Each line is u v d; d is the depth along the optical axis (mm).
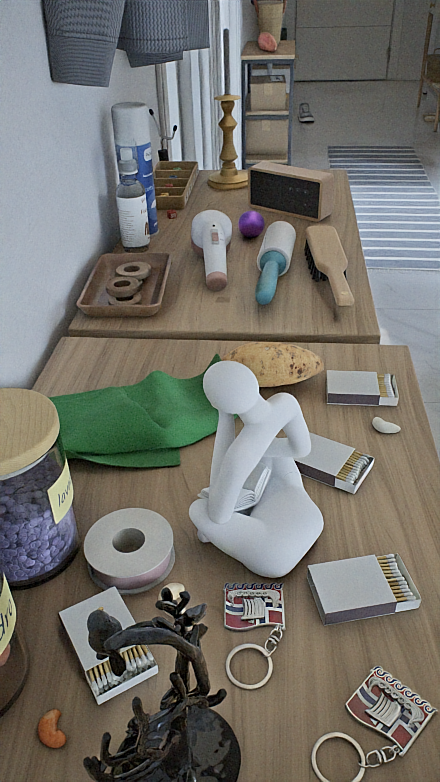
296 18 6012
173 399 670
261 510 516
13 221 693
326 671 437
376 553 518
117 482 595
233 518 493
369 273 2771
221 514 475
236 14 3258
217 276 885
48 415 466
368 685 425
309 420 661
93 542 508
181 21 810
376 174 3857
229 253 1011
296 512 509
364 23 5982
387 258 2879
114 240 1102
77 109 890
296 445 516
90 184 959
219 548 503
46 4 744
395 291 2627
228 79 1184
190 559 519
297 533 498
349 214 1132
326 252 914
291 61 3512
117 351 783
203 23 825
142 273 904
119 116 965
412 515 550
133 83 1200
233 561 516
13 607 415
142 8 785
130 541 529
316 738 401
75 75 775
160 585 499
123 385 723
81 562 520
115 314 844
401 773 383
